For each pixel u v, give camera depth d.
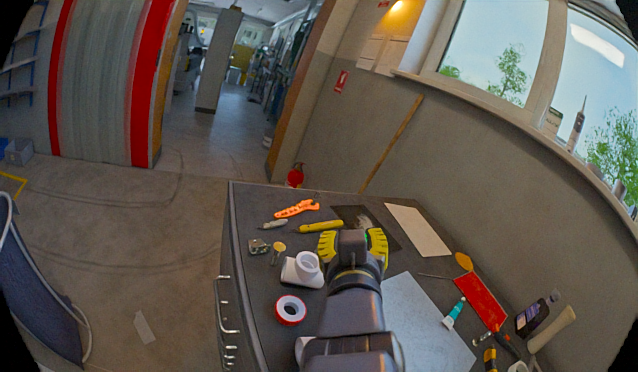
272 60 5.407
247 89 6.528
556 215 0.395
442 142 0.854
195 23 3.098
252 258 0.359
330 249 0.221
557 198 0.399
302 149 2.136
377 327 0.097
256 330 0.250
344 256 0.161
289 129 2.049
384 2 1.210
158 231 1.181
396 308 0.365
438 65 1.068
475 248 0.664
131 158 1.458
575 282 0.265
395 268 0.477
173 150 2.052
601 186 0.223
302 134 2.136
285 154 2.189
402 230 0.646
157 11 0.920
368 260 0.172
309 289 0.349
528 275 0.447
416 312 0.367
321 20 1.676
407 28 1.036
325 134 1.767
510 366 0.233
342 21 1.599
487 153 0.664
